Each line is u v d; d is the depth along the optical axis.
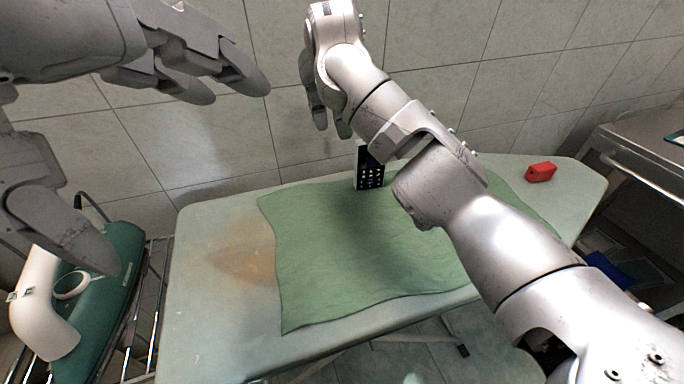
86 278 0.379
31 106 0.415
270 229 0.510
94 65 0.112
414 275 0.439
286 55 0.480
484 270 0.178
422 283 0.429
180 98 0.208
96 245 0.126
